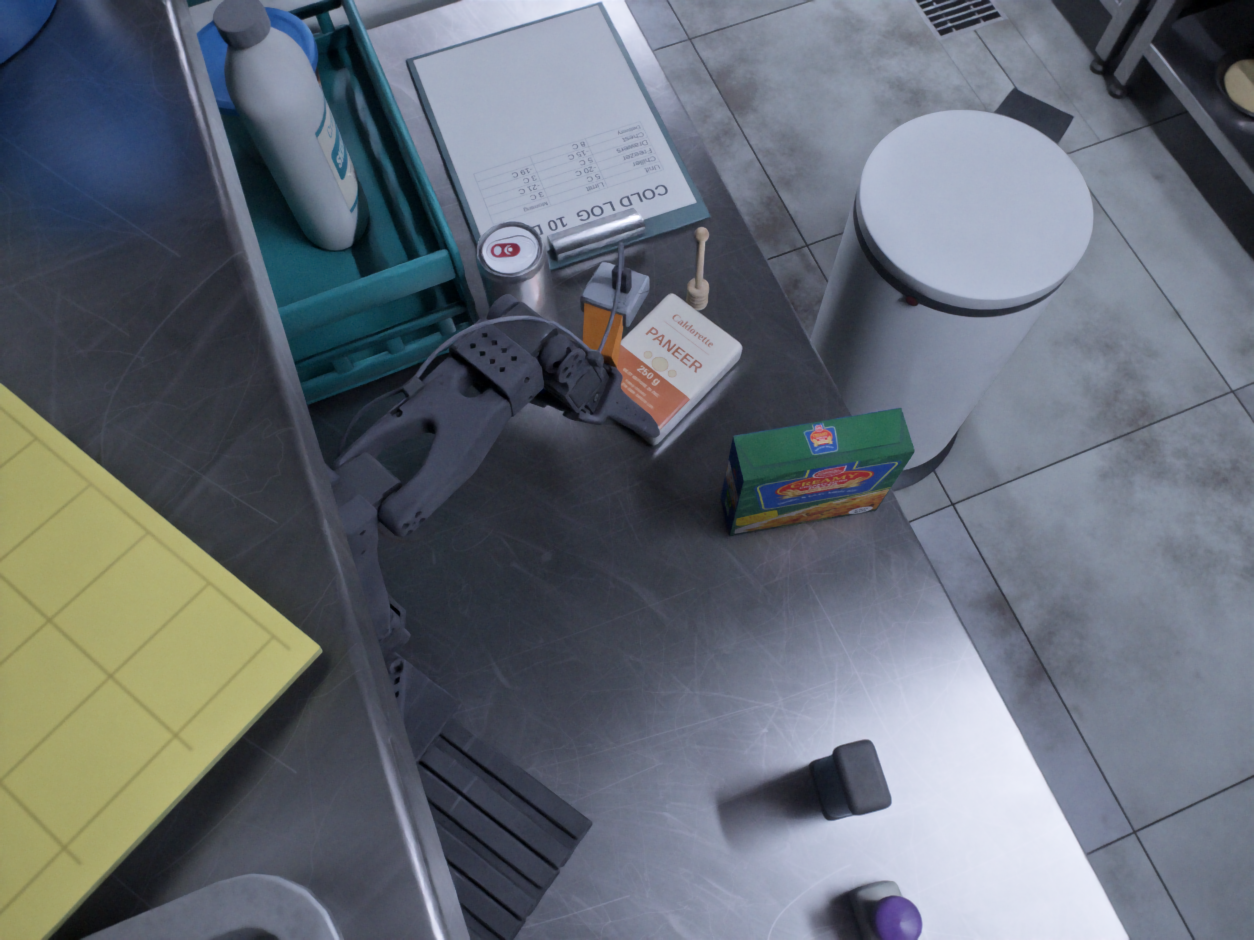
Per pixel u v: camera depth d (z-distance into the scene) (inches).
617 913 28.05
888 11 85.04
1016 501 67.73
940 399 57.39
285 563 11.21
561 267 36.37
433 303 35.16
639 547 32.20
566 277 36.20
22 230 13.09
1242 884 58.18
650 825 28.93
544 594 31.68
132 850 9.35
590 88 39.28
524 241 30.06
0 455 11.33
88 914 9.85
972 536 66.86
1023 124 50.91
